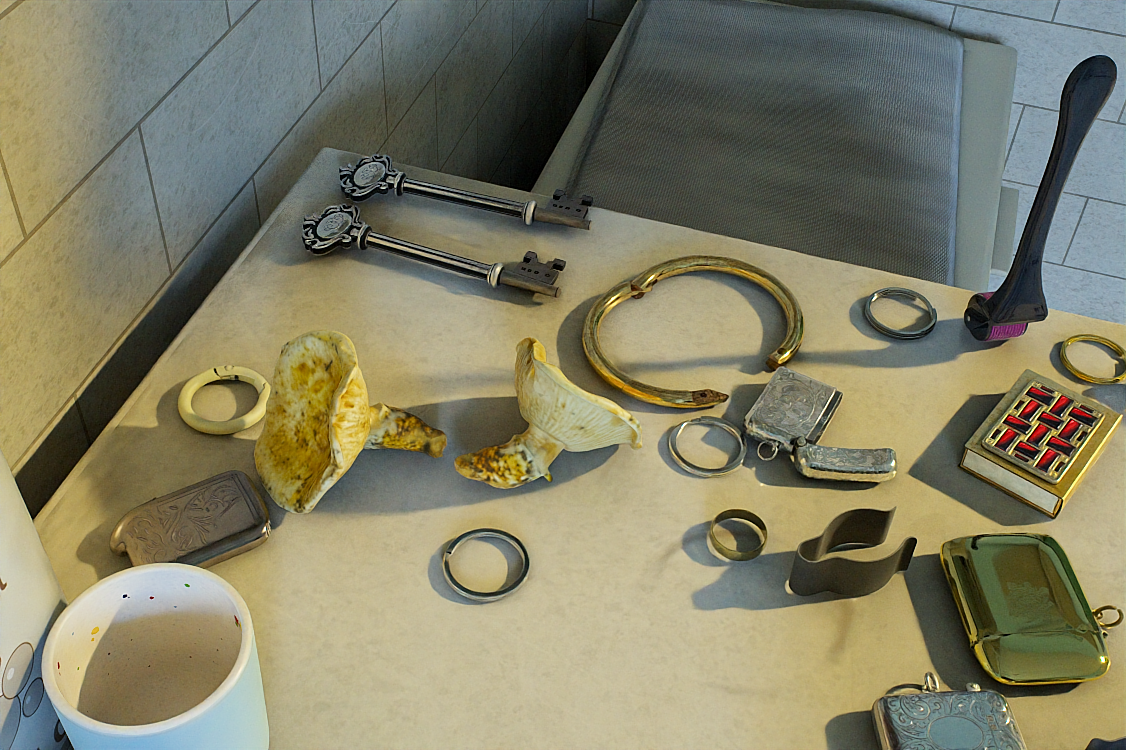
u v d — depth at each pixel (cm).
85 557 45.7
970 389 53.4
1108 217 119.4
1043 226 50.8
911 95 99.8
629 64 102.1
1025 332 55.9
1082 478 49.2
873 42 104.2
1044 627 43.9
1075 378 54.1
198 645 39.8
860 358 54.4
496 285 56.0
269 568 45.7
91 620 37.2
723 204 89.9
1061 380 54.0
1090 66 45.9
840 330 55.5
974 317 54.4
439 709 42.1
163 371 52.2
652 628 44.6
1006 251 90.5
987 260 88.1
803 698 42.9
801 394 51.4
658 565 46.5
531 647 43.8
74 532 46.4
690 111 97.7
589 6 120.8
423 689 42.5
